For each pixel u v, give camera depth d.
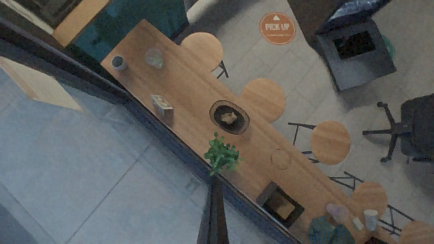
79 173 2.161
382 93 2.237
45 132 2.199
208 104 1.293
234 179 1.255
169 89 1.301
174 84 1.303
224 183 1.861
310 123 2.207
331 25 2.054
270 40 2.285
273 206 1.167
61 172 2.161
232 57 2.268
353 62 2.026
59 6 1.452
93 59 1.505
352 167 2.165
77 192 2.143
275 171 1.258
